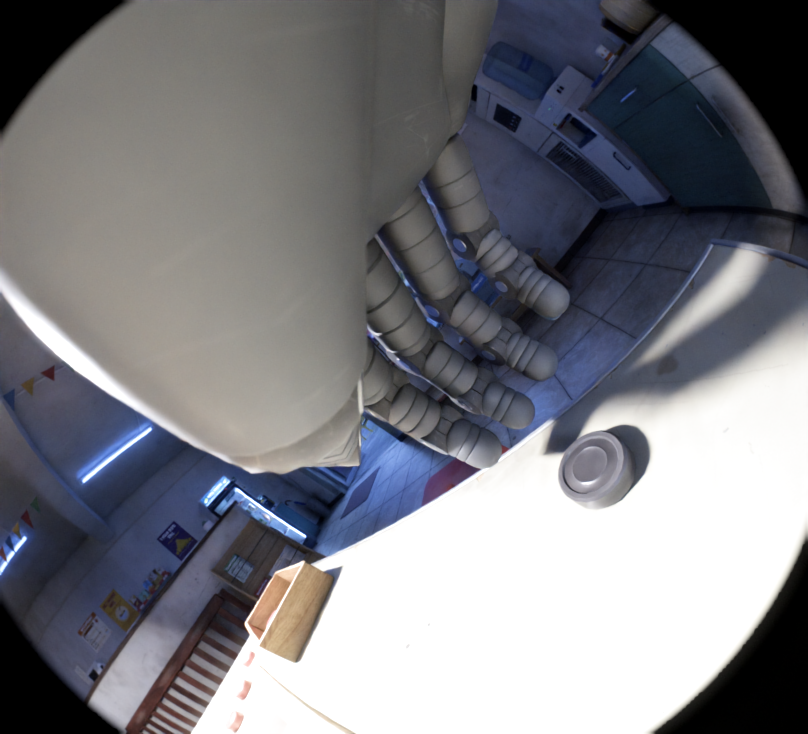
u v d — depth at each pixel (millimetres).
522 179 1618
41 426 1005
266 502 3854
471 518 130
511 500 113
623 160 803
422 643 85
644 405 74
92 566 1562
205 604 1089
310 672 119
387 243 93
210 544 1424
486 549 104
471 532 121
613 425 84
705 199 453
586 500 68
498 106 1166
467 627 76
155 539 2521
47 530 1027
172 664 599
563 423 113
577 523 73
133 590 1779
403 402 105
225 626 1045
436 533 148
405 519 198
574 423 106
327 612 183
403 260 97
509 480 124
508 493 118
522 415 109
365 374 88
